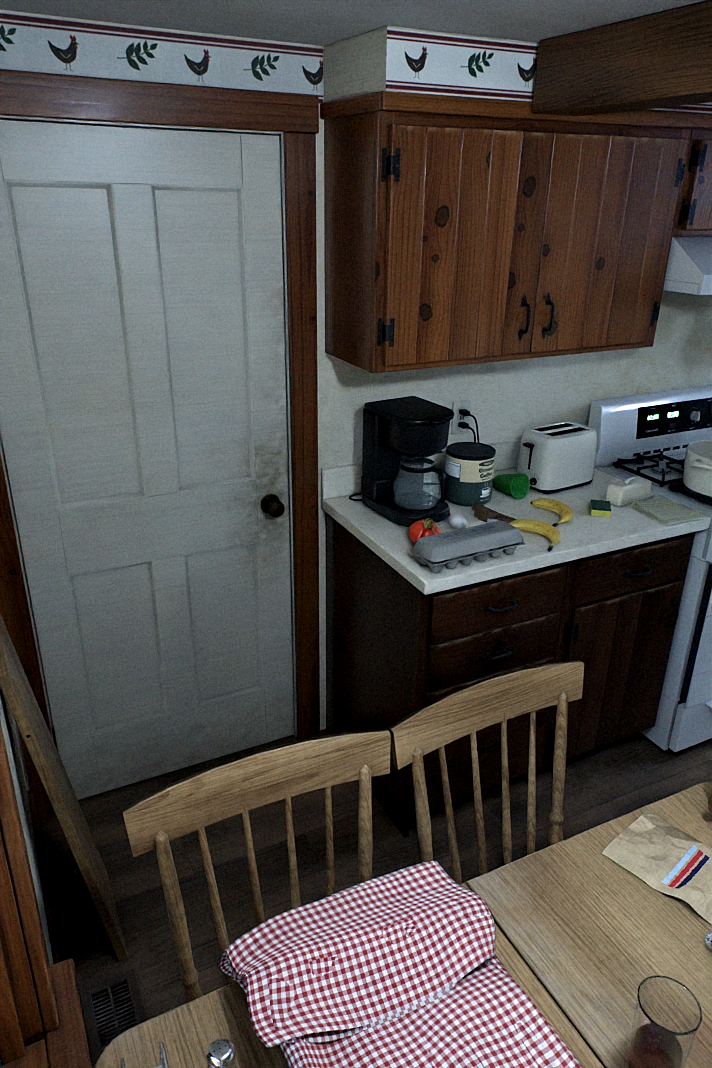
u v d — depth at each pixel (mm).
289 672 2685
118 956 1986
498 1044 1032
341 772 1407
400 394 2463
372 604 2295
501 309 2128
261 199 2051
